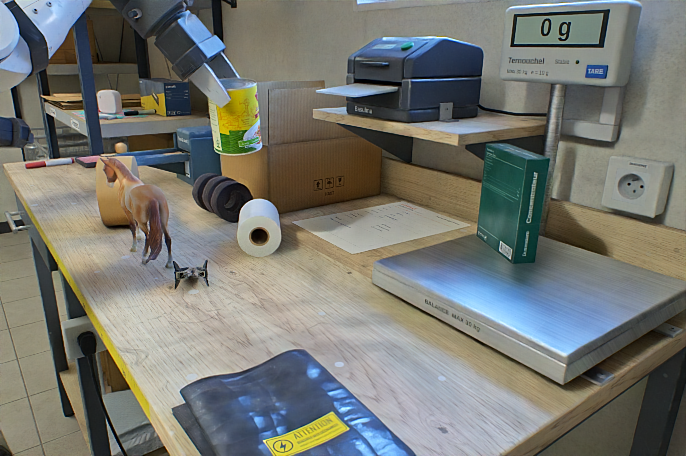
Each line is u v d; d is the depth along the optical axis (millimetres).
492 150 777
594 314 597
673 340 645
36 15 594
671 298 645
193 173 1295
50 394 1918
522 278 690
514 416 500
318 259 869
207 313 685
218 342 618
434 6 1085
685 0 728
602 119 826
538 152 921
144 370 562
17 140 974
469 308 609
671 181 784
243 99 774
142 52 2563
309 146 1101
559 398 528
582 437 989
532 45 817
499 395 531
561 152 917
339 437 439
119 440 1249
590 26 740
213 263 845
